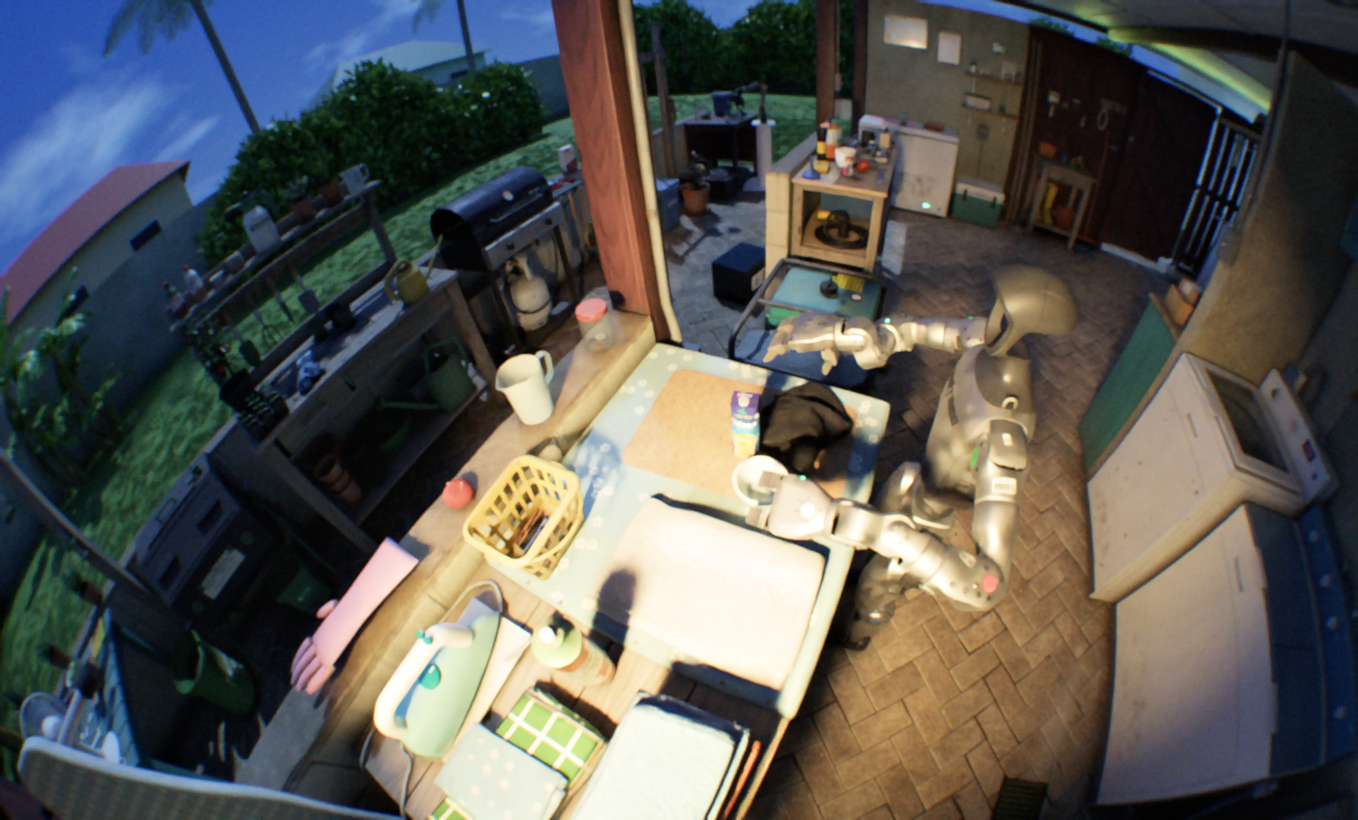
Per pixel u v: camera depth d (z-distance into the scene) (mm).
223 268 1078
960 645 1225
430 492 1907
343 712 458
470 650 555
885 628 1326
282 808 259
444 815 371
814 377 1514
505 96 7400
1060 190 3252
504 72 7481
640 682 579
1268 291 593
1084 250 3254
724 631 608
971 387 606
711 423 923
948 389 681
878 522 495
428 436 1893
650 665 598
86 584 523
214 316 1091
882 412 905
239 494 1136
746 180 4551
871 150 2215
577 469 870
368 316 1580
